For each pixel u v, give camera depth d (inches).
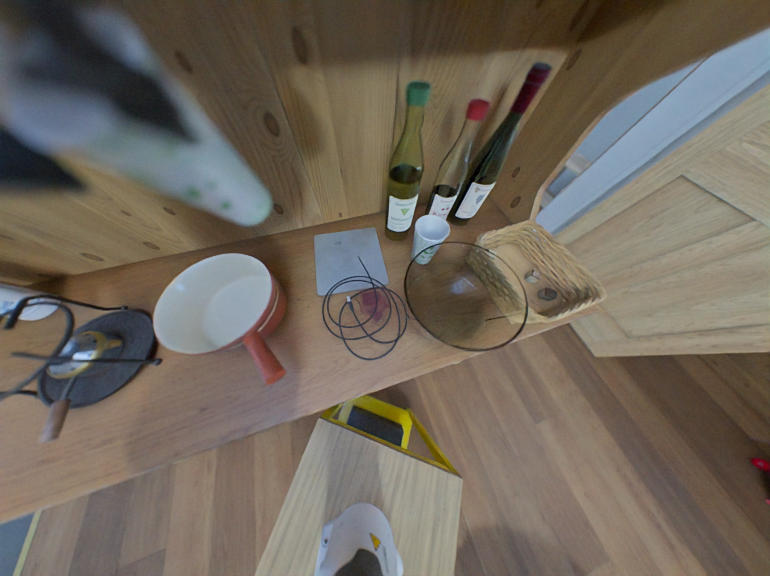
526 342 48.57
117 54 2.54
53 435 10.63
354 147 14.40
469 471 37.00
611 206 37.02
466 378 44.50
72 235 14.04
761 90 22.41
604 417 41.45
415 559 14.08
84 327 14.41
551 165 15.89
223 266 14.95
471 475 36.74
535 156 16.87
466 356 14.45
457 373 44.95
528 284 17.06
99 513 33.57
